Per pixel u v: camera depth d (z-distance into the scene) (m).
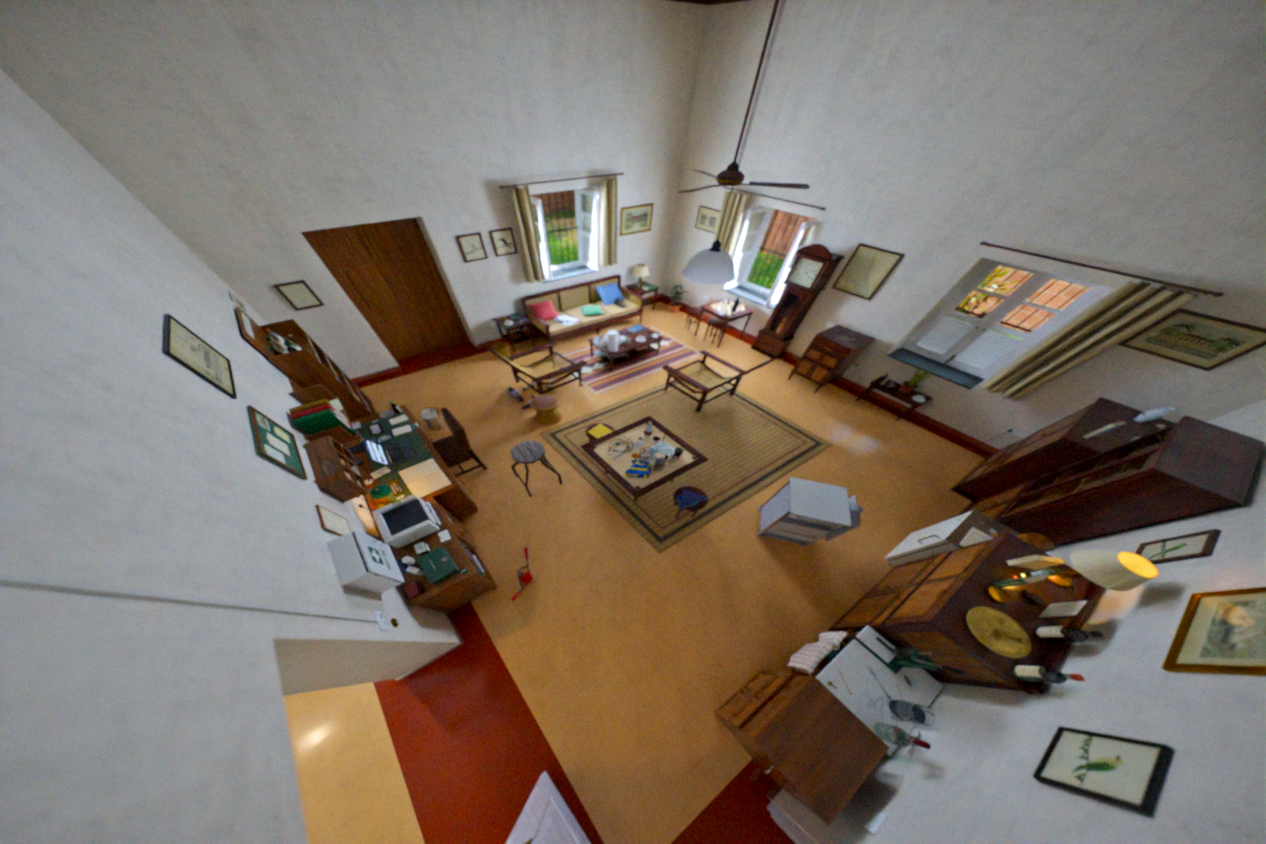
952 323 4.260
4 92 2.135
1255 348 2.681
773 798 2.210
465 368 5.546
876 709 2.069
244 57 2.740
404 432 3.598
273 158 3.201
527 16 3.371
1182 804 1.069
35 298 1.298
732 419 4.789
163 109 2.724
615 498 3.870
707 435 4.569
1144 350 3.081
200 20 2.535
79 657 0.757
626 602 3.112
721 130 4.699
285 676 1.534
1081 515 2.511
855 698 2.104
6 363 1.041
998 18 2.728
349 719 2.527
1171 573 1.854
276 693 1.110
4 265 1.272
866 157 3.758
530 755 2.405
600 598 3.133
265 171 3.234
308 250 3.818
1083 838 1.141
